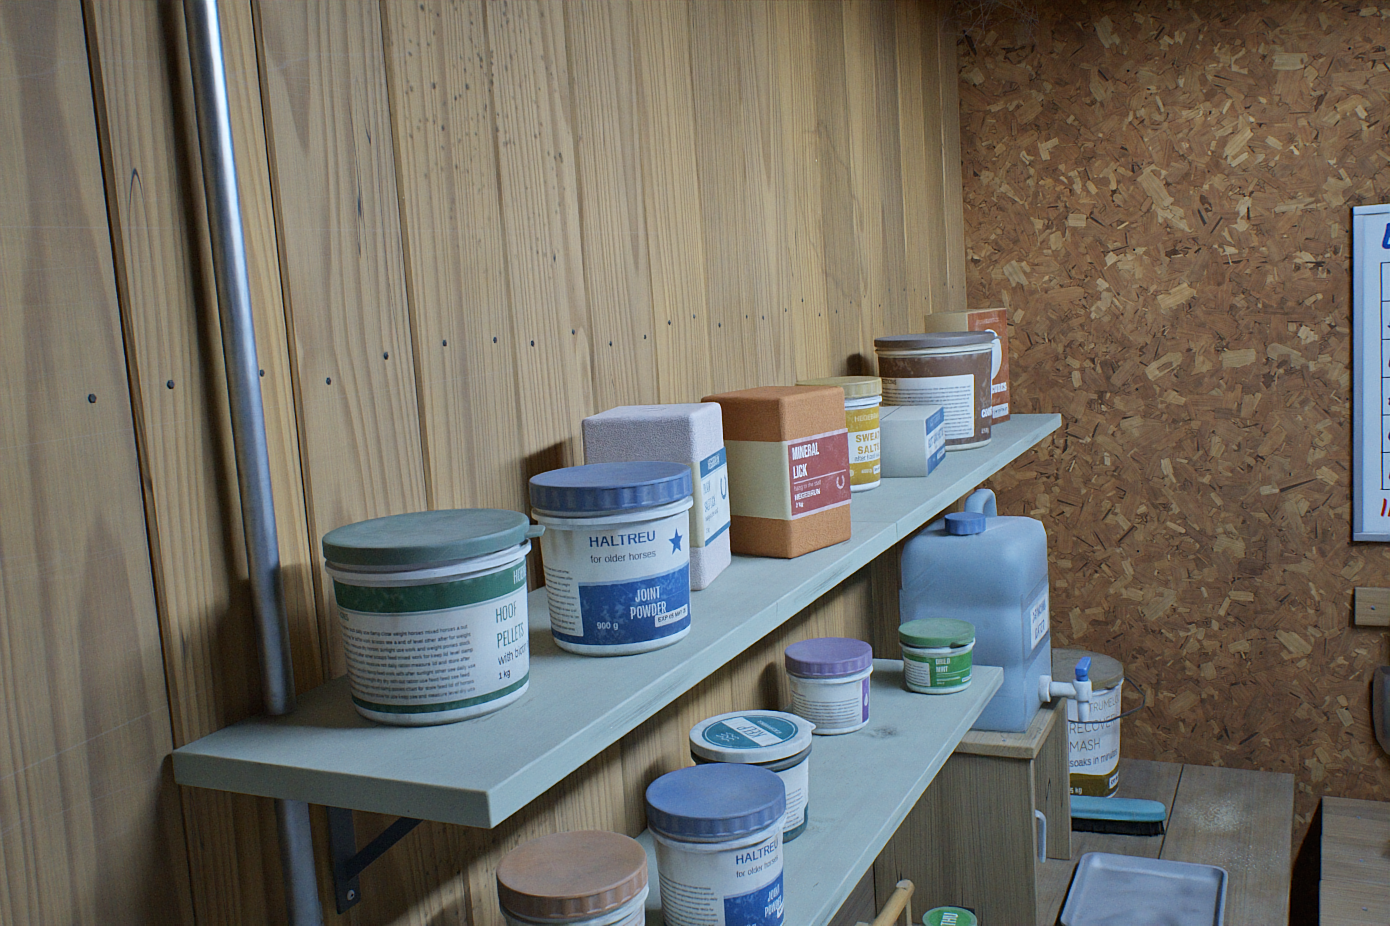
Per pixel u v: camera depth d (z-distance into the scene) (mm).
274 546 852
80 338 755
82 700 755
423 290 1042
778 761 1290
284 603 862
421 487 1039
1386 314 2311
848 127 1979
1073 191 2520
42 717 731
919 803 1948
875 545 1316
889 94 2171
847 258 1974
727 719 1382
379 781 737
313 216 929
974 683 1776
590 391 1280
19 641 719
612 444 1130
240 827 865
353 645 827
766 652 1683
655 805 1105
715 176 1547
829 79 1905
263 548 847
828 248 1899
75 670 751
